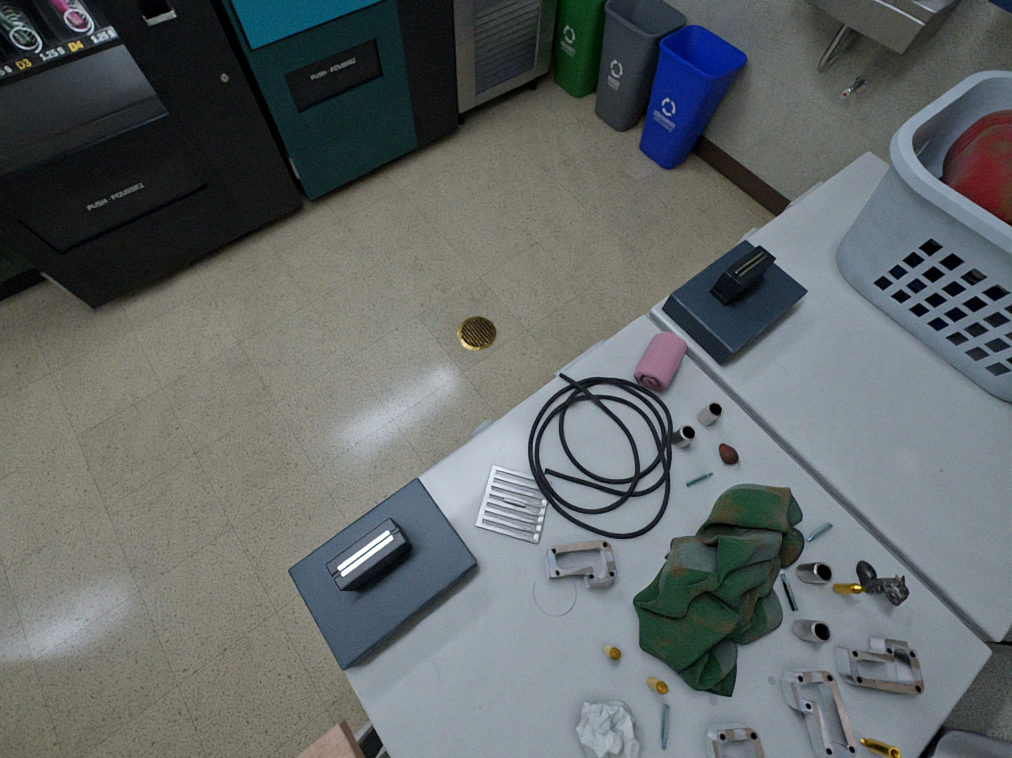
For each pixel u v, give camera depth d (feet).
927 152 2.790
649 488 2.308
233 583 4.800
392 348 6.005
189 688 4.407
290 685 4.437
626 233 6.901
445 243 6.743
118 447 5.373
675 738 1.898
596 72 7.884
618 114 7.567
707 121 6.873
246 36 4.752
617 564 2.177
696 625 1.901
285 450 5.409
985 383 2.568
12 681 4.394
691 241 6.869
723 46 6.300
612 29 6.689
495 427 2.448
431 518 2.090
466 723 1.903
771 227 3.076
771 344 2.698
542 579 2.142
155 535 4.978
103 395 5.640
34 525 4.991
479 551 2.188
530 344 6.076
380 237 6.765
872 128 5.547
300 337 6.043
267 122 6.020
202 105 4.974
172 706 4.344
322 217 6.903
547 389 2.546
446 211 7.001
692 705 1.947
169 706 4.344
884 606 2.125
